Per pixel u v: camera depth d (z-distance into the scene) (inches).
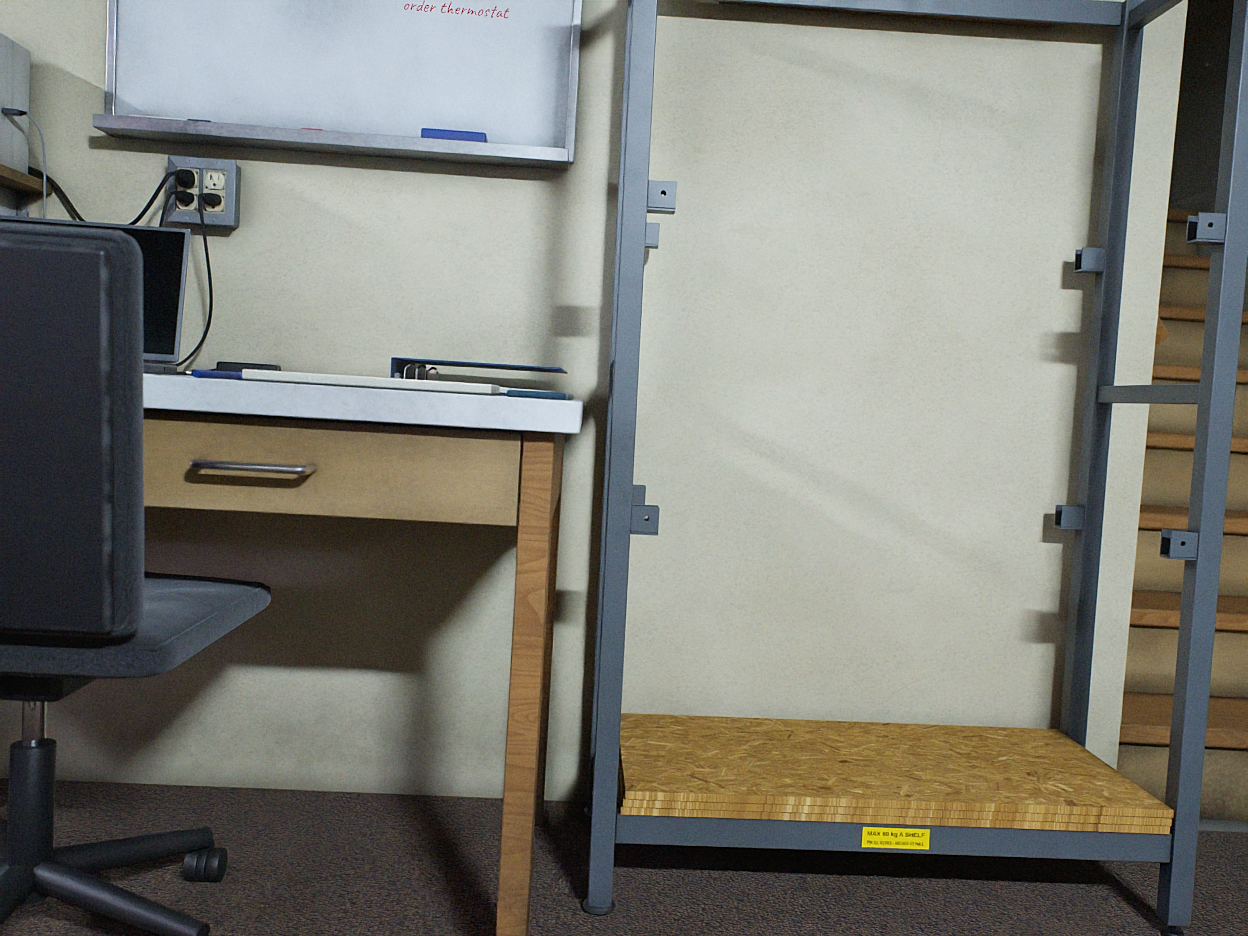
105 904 53.66
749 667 80.03
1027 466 79.90
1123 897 69.68
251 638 78.33
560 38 75.93
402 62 75.58
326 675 78.74
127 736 78.42
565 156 73.93
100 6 74.99
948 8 74.91
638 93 59.73
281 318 76.90
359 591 78.43
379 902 62.81
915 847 63.53
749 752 70.43
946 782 66.69
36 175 75.55
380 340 77.30
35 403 43.35
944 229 78.47
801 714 80.43
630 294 60.44
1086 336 79.44
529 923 61.38
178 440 51.02
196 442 51.06
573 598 79.13
